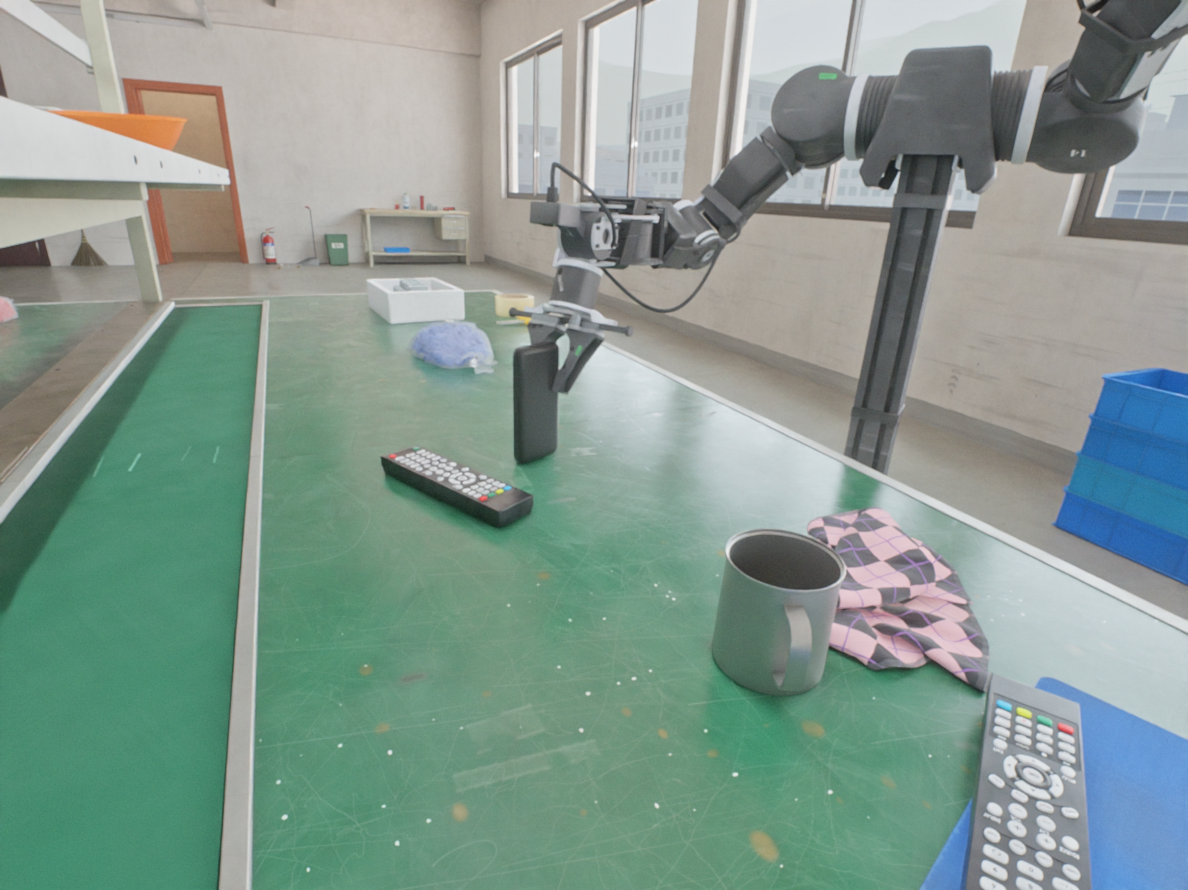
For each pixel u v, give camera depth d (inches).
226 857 11.64
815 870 12.15
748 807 13.40
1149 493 79.22
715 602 20.32
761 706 16.16
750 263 175.36
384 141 356.83
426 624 18.67
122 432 31.68
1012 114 27.11
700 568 22.17
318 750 14.29
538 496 26.93
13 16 39.44
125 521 23.44
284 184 342.94
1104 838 12.80
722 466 30.84
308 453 30.19
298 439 31.80
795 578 18.38
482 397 39.59
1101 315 100.23
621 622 19.16
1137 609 20.82
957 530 25.60
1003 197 111.59
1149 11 21.47
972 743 15.25
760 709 16.06
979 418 121.24
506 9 315.47
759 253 171.50
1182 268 90.00
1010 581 22.16
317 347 50.08
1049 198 104.81
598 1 231.68
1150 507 79.31
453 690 16.23
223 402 36.66
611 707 15.92
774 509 26.71
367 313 64.50
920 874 12.14
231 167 329.20
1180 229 92.02
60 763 13.58
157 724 14.73
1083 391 104.10
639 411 38.29
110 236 317.37
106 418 33.43
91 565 20.67
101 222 47.44
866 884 11.92
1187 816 13.33
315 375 42.65
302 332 54.98
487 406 37.97
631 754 14.59
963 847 12.54
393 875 11.73
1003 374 115.90
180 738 14.39
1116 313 98.31
